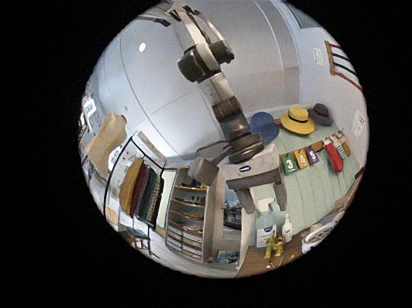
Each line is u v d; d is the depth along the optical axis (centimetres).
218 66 10.5
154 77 88.0
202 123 142.6
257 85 99.2
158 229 76.1
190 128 150.3
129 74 70.4
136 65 64.8
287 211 24.3
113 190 82.8
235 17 37.2
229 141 13.5
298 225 14.3
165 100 114.8
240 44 65.9
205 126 146.4
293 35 35.0
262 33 50.2
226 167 14.6
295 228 13.9
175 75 91.2
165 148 195.8
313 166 33.4
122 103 105.7
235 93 109.0
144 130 158.6
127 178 50.7
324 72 31.3
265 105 116.7
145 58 62.8
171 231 63.9
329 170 23.9
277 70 81.3
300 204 23.2
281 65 75.4
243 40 61.7
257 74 88.5
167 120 139.9
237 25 46.8
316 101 64.7
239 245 54.1
